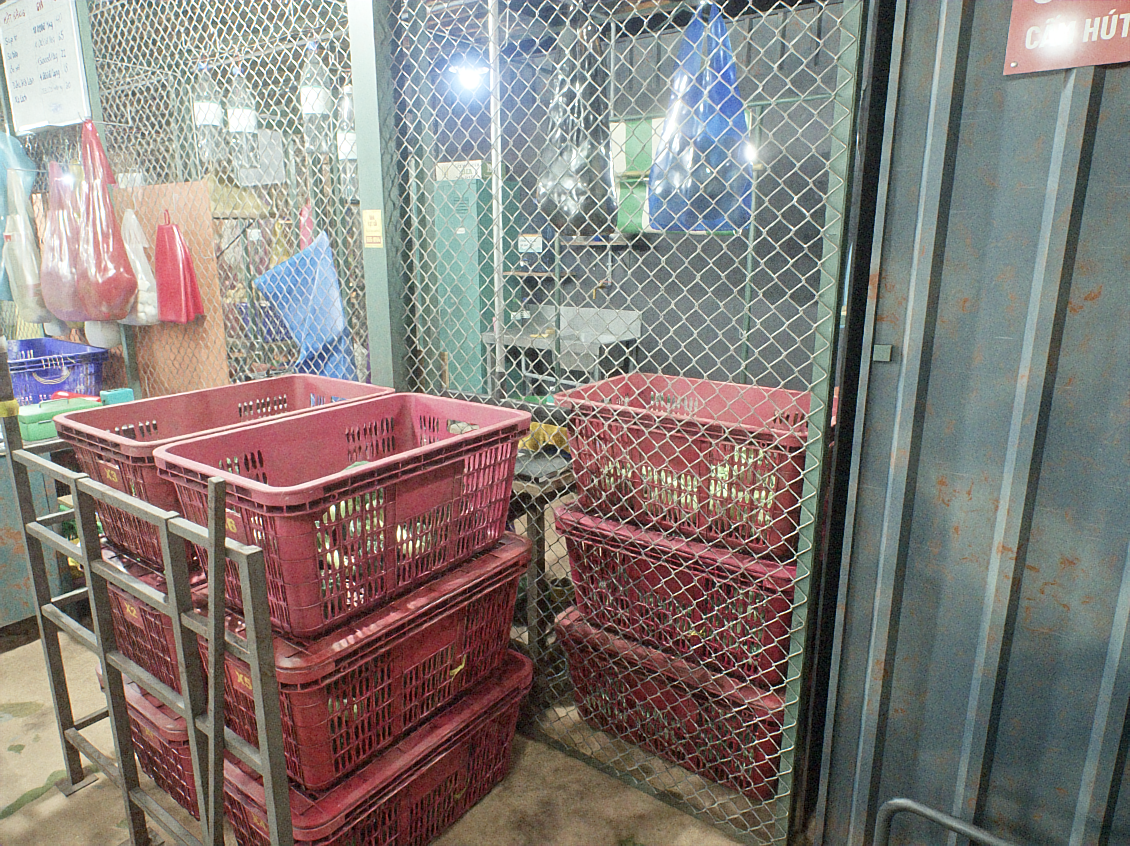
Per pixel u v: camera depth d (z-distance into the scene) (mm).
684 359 4618
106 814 1860
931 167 1264
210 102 2444
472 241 4867
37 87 3059
